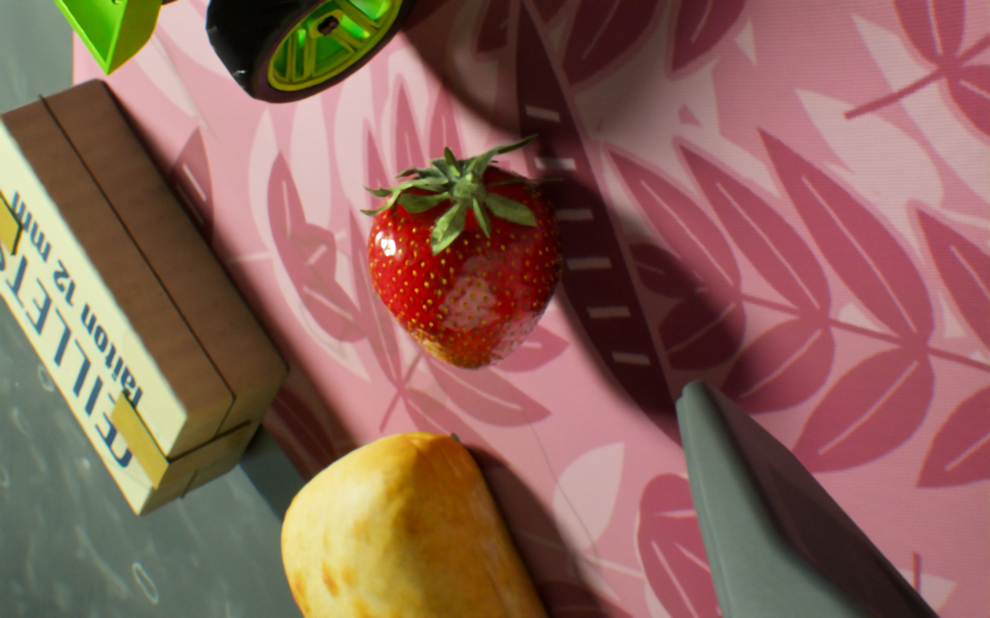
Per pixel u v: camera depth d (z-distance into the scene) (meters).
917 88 0.350
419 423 0.528
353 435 0.558
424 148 0.481
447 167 0.440
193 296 0.575
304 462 0.587
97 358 0.589
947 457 0.376
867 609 0.135
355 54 0.463
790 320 0.397
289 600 0.632
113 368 0.582
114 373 0.583
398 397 0.532
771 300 0.400
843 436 0.397
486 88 0.452
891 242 0.368
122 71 0.594
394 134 0.489
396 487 0.494
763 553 0.147
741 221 0.399
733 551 0.151
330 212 0.527
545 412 0.478
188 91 0.566
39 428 0.758
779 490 0.162
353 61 0.464
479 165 0.438
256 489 0.624
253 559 0.644
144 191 0.589
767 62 0.377
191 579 0.690
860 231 0.373
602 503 0.472
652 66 0.404
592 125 0.426
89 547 0.759
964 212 0.351
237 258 0.577
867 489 0.396
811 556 0.148
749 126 0.387
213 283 0.579
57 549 0.789
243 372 0.566
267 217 0.555
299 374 0.571
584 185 0.436
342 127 0.507
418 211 0.426
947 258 0.358
